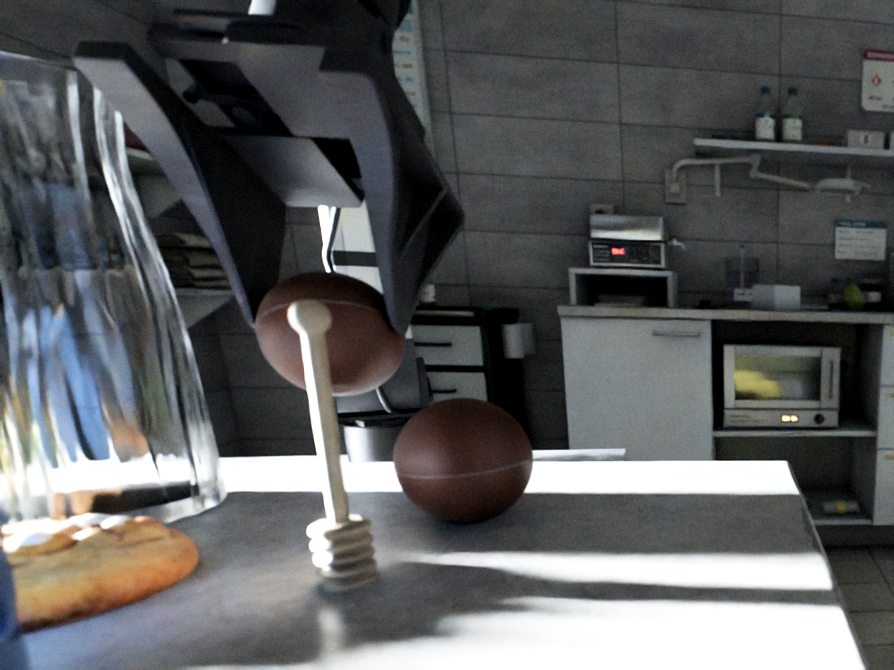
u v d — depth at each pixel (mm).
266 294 323
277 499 367
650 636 231
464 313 2065
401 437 312
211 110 2279
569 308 2127
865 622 1948
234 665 206
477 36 2327
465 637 226
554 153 2451
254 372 2503
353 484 399
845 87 2525
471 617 240
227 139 318
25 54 1783
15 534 251
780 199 2595
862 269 2705
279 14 305
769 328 2703
